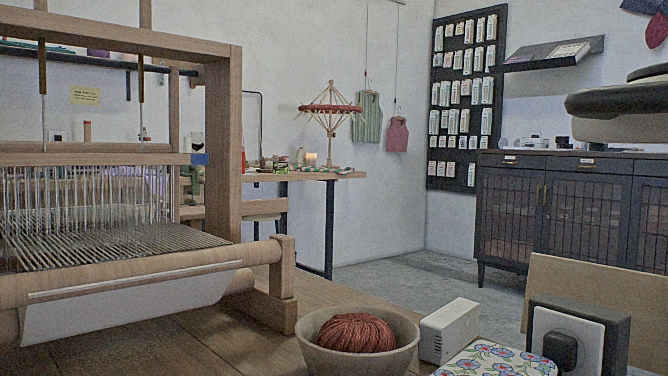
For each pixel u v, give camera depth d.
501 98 3.966
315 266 3.785
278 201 1.084
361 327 0.589
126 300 0.606
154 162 0.805
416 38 4.354
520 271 3.211
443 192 4.491
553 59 3.189
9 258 0.741
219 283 0.692
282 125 3.466
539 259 0.974
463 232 4.338
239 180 0.853
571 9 3.536
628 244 2.680
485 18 4.045
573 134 0.230
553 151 2.980
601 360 0.555
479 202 3.404
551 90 3.673
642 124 0.179
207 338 0.711
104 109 2.669
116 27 0.697
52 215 0.963
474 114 4.168
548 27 3.672
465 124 4.169
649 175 2.589
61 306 0.548
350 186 3.964
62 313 0.560
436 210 4.562
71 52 2.401
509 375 0.497
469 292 3.352
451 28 4.271
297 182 3.598
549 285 0.952
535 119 3.779
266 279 1.023
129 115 2.759
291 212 3.585
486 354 0.547
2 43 2.182
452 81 4.325
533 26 3.762
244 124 3.259
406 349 0.553
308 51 3.564
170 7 2.863
